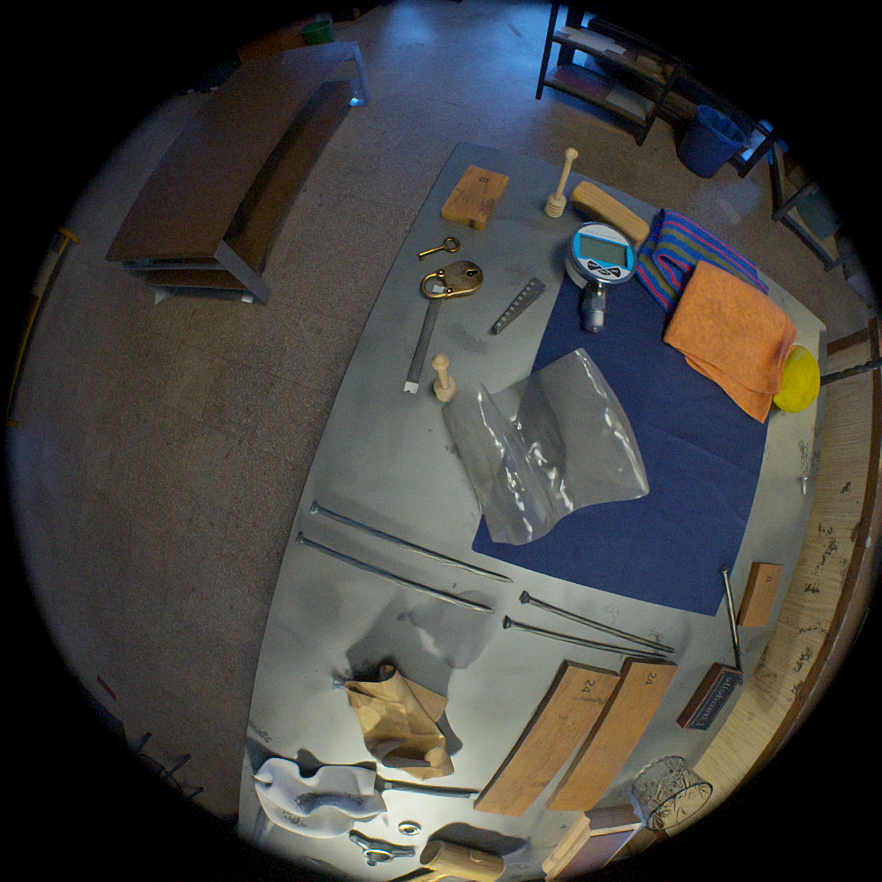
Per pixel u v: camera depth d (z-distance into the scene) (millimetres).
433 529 380
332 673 369
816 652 287
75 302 1387
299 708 365
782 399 338
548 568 374
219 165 930
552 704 347
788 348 330
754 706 350
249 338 1331
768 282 396
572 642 361
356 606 375
